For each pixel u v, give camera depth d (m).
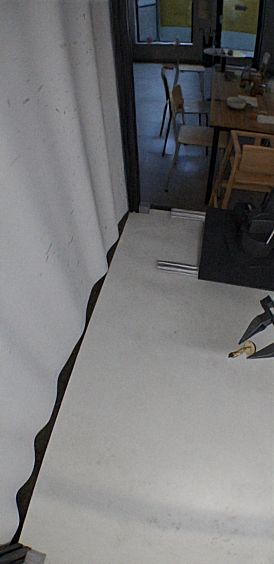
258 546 0.531
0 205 0.438
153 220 1.185
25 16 0.348
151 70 4.932
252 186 2.033
